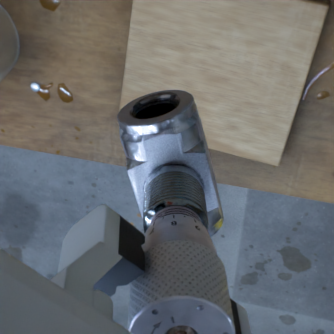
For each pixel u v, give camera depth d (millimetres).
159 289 152
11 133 500
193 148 211
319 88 416
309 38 384
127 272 158
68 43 444
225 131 434
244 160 460
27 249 1873
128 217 1708
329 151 439
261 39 392
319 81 413
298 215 1567
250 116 423
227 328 152
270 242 1635
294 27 383
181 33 403
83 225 166
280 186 465
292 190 464
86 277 136
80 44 442
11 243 1876
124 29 427
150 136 207
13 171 1721
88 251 143
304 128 434
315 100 421
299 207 1554
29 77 467
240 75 408
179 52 410
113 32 431
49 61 456
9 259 110
